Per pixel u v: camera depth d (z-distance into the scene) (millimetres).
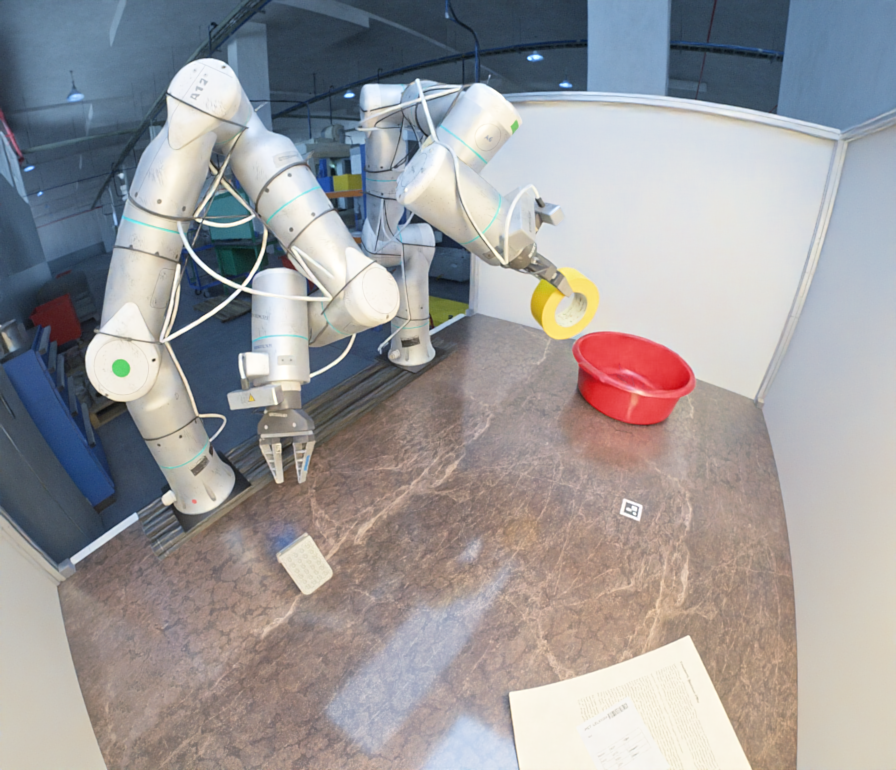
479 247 485
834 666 242
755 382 956
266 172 415
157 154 316
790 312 779
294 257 485
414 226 944
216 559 575
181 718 323
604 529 629
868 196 390
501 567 580
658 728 312
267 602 514
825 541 390
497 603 523
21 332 1065
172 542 569
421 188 395
